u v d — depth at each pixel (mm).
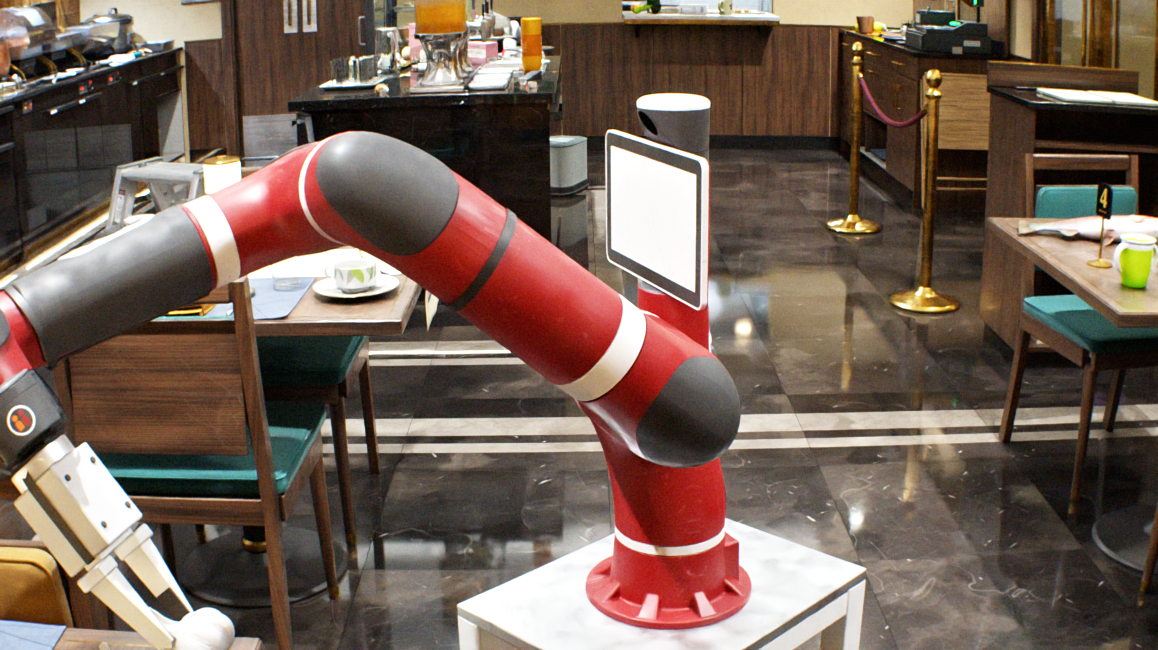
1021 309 3549
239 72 8932
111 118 7453
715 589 1542
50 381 4342
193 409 2246
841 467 3566
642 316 1228
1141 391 4111
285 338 3165
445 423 3938
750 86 8951
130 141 7829
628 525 1522
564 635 1487
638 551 1521
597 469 3585
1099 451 3615
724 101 8985
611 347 1188
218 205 1171
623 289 5419
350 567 3016
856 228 6434
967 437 3758
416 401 4129
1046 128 4473
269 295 2518
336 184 1083
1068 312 3337
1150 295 2478
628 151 1473
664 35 8837
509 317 1150
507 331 1162
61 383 2233
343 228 1106
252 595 2831
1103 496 3306
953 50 6827
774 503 3346
